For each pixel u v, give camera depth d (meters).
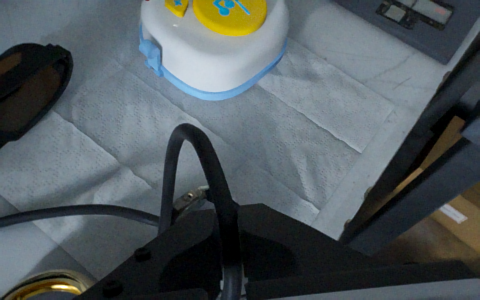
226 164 0.315
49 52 0.295
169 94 0.341
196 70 0.318
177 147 0.195
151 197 0.294
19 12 0.362
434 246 1.013
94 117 0.318
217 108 0.340
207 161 0.145
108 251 0.272
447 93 1.037
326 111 0.356
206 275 0.127
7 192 0.280
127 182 0.297
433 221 1.047
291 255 0.112
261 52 0.332
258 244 0.123
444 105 1.064
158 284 0.103
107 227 0.279
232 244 0.140
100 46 0.355
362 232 0.689
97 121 0.317
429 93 0.383
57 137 0.305
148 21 0.328
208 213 0.144
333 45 0.397
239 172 0.312
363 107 0.363
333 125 0.349
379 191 1.068
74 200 0.285
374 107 0.365
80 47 0.351
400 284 0.077
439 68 0.401
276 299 0.076
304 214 0.304
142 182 0.298
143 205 0.290
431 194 0.532
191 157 0.313
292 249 0.112
